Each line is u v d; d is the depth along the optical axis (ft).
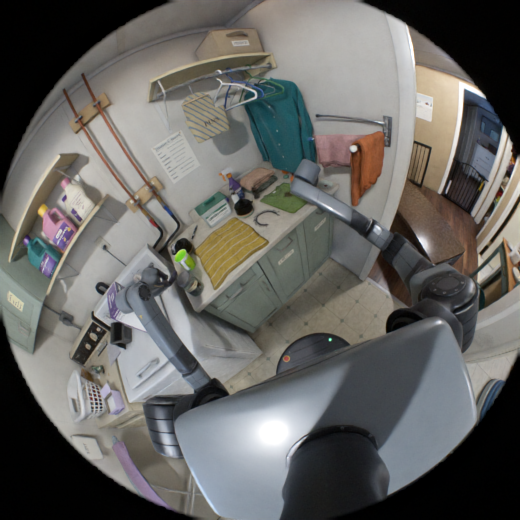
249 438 0.222
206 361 2.076
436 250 2.752
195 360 1.390
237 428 0.244
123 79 0.760
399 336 0.281
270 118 2.420
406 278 0.874
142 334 1.988
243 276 2.675
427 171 5.123
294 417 0.242
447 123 2.230
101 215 1.937
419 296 0.547
